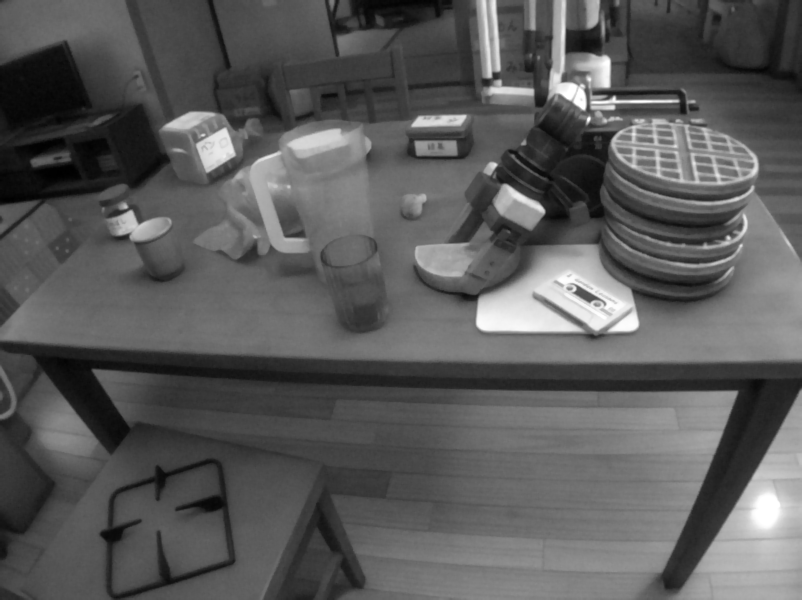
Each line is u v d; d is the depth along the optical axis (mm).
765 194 2018
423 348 610
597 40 801
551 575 1025
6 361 1826
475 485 1228
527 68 640
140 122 3050
